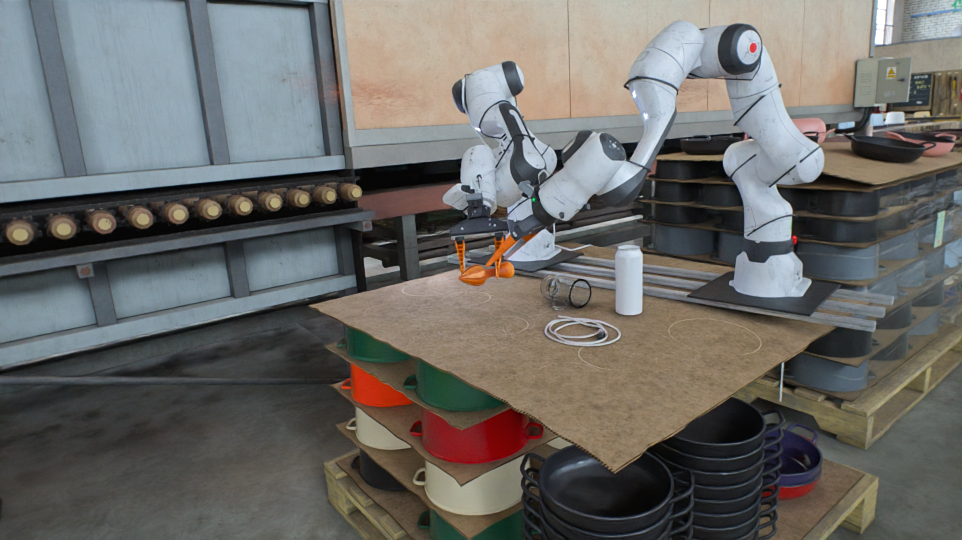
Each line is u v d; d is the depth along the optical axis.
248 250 2.357
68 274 2.000
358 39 2.380
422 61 2.571
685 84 3.733
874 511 1.667
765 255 1.458
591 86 3.225
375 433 1.676
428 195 3.107
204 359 3.216
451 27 2.635
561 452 1.244
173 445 2.316
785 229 1.445
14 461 2.255
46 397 2.829
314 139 2.454
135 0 2.001
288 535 1.755
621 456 0.912
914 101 11.903
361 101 2.427
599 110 3.290
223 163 2.193
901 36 15.059
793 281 1.488
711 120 3.950
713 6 3.794
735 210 2.288
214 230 1.966
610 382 1.132
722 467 1.244
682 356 1.240
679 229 2.547
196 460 2.198
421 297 1.736
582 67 3.162
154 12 2.040
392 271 4.986
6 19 1.803
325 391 2.732
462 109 1.729
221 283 2.312
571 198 1.158
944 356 2.671
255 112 2.295
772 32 4.274
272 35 2.291
